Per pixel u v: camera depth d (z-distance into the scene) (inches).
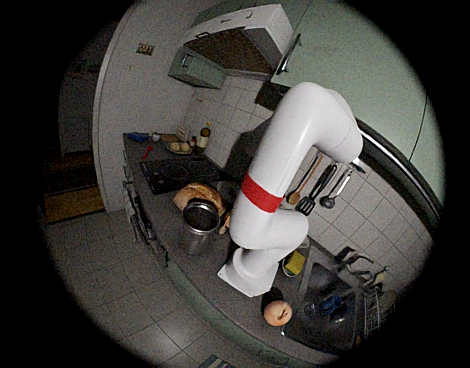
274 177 5.24
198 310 20.35
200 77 26.59
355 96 8.32
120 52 13.92
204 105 38.65
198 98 40.04
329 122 4.42
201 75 26.35
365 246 17.20
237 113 31.82
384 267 13.06
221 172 34.41
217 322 15.57
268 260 9.50
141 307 18.47
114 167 33.06
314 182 23.71
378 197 15.60
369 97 7.32
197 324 21.63
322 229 23.49
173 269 19.76
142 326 13.34
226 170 36.89
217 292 10.35
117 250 28.71
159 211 16.25
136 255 31.98
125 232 36.16
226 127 34.65
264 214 5.77
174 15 14.89
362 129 10.05
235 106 31.80
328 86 9.83
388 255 12.95
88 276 14.12
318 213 23.83
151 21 12.52
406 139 5.45
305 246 18.94
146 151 27.74
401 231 11.46
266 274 11.55
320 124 4.35
